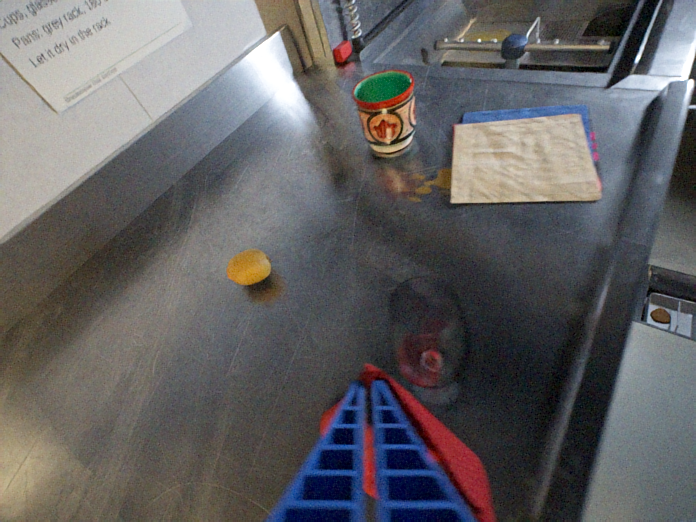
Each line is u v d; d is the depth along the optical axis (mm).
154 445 378
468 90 638
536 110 553
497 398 327
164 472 358
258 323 441
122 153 597
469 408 327
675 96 480
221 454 356
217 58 701
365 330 400
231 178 650
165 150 653
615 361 304
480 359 351
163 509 338
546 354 339
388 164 567
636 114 502
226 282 496
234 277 452
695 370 1024
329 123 683
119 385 435
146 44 591
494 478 291
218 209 602
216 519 322
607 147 478
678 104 469
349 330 405
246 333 436
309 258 486
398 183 534
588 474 264
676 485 887
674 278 1222
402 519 100
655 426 968
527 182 469
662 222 1326
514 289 387
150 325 482
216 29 682
